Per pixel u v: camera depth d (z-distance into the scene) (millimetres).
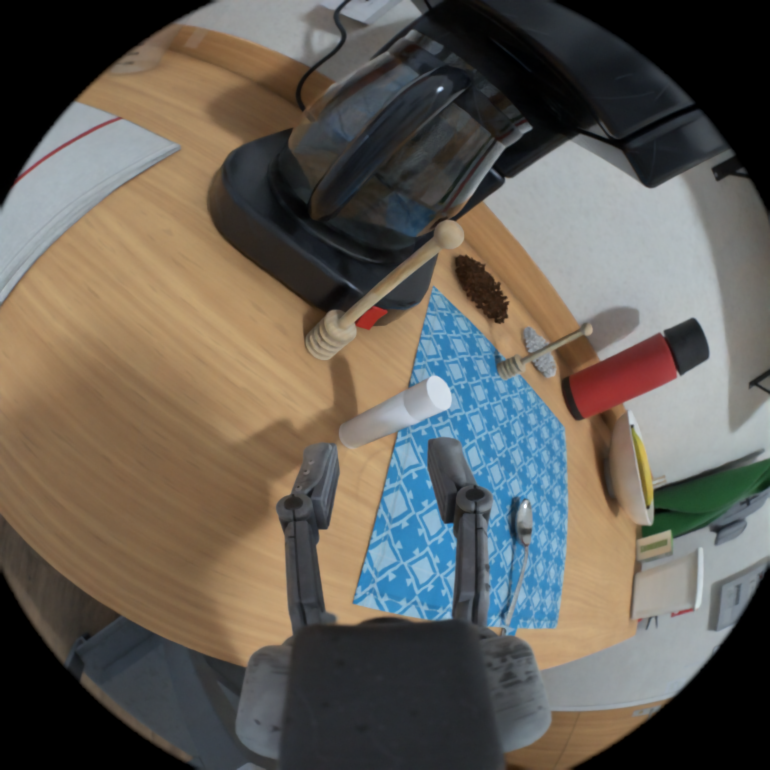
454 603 68
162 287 140
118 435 105
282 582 129
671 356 330
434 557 189
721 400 474
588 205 341
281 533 139
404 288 212
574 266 422
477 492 97
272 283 190
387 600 157
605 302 447
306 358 187
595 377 427
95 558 78
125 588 82
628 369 384
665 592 422
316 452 124
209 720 104
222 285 166
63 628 329
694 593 344
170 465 118
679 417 567
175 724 265
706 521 622
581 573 326
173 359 134
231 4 141
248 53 234
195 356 143
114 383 111
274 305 185
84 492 86
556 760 537
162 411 123
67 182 94
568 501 355
